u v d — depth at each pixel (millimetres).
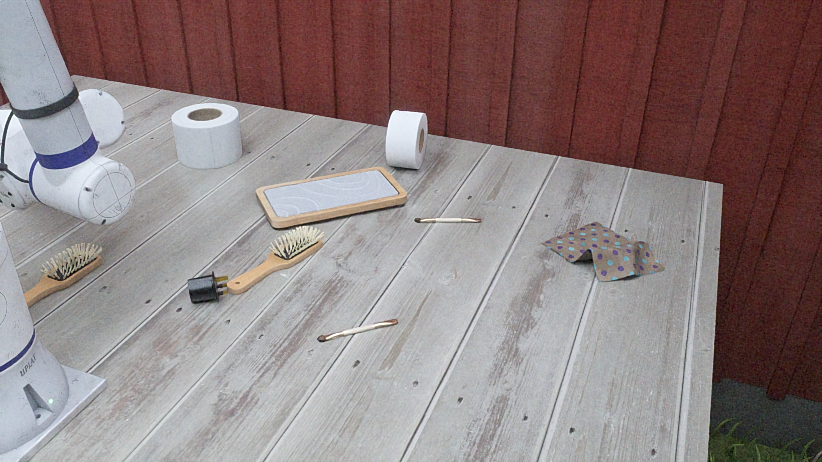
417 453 997
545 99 1830
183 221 1522
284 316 1253
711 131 1697
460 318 1253
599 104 1783
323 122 1979
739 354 1960
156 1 2142
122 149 1820
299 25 1998
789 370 1911
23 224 1505
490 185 1675
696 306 1289
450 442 1015
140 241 1454
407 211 1568
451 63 1881
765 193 1717
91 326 1224
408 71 1938
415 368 1144
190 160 1725
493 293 1316
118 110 1243
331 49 1979
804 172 1674
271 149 1829
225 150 1729
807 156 1655
